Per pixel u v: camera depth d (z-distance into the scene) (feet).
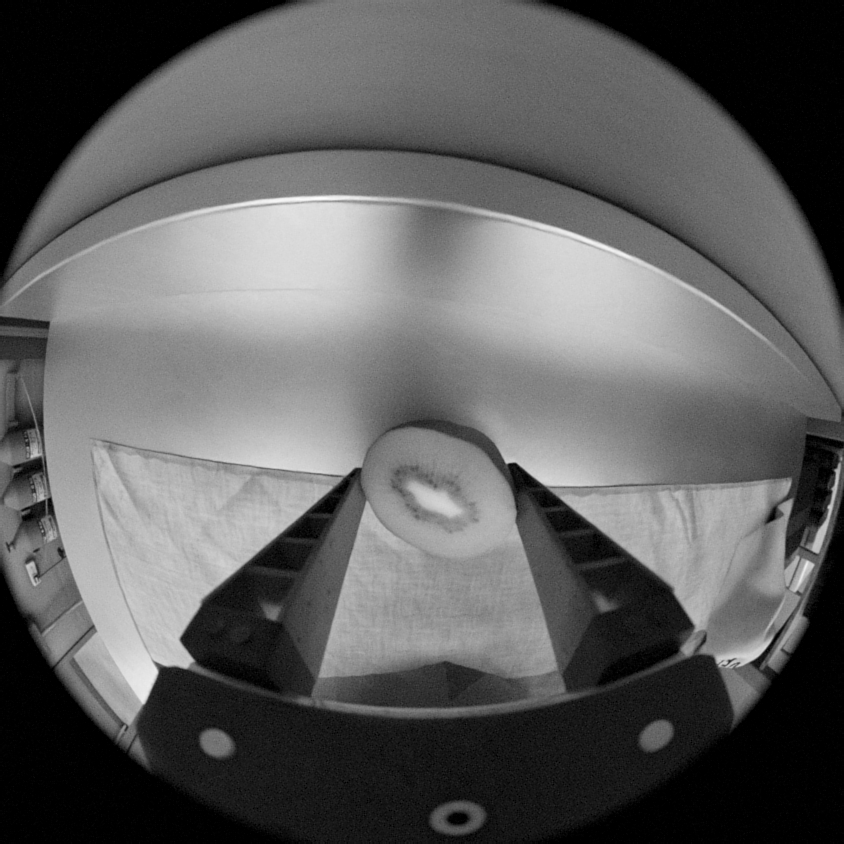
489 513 0.360
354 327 0.464
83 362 0.417
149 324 0.430
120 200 0.172
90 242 0.172
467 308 0.473
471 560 0.511
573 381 0.497
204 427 0.460
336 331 0.462
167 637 0.492
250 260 0.316
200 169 0.199
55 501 0.434
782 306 0.223
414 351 0.474
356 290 0.450
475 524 0.371
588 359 0.495
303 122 0.167
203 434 0.461
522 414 0.496
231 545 0.481
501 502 0.351
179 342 0.441
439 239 0.263
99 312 0.410
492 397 0.489
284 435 0.472
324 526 0.315
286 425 0.471
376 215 0.225
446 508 0.378
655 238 0.219
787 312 0.225
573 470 0.513
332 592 0.272
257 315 0.449
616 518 0.529
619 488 0.523
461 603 0.520
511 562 0.518
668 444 0.528
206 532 0.475
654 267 0.223
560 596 0.219
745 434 0.556
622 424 0.513
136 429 0.448
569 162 0.192
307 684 0.179
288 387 0.465
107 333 0.419
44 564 2.023
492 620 0.531
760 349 0.284
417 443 0.366
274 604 0.230
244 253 0.293
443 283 0.390
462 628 0.527
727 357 0.401
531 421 0.498
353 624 0.510
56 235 0.165
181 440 0.458
